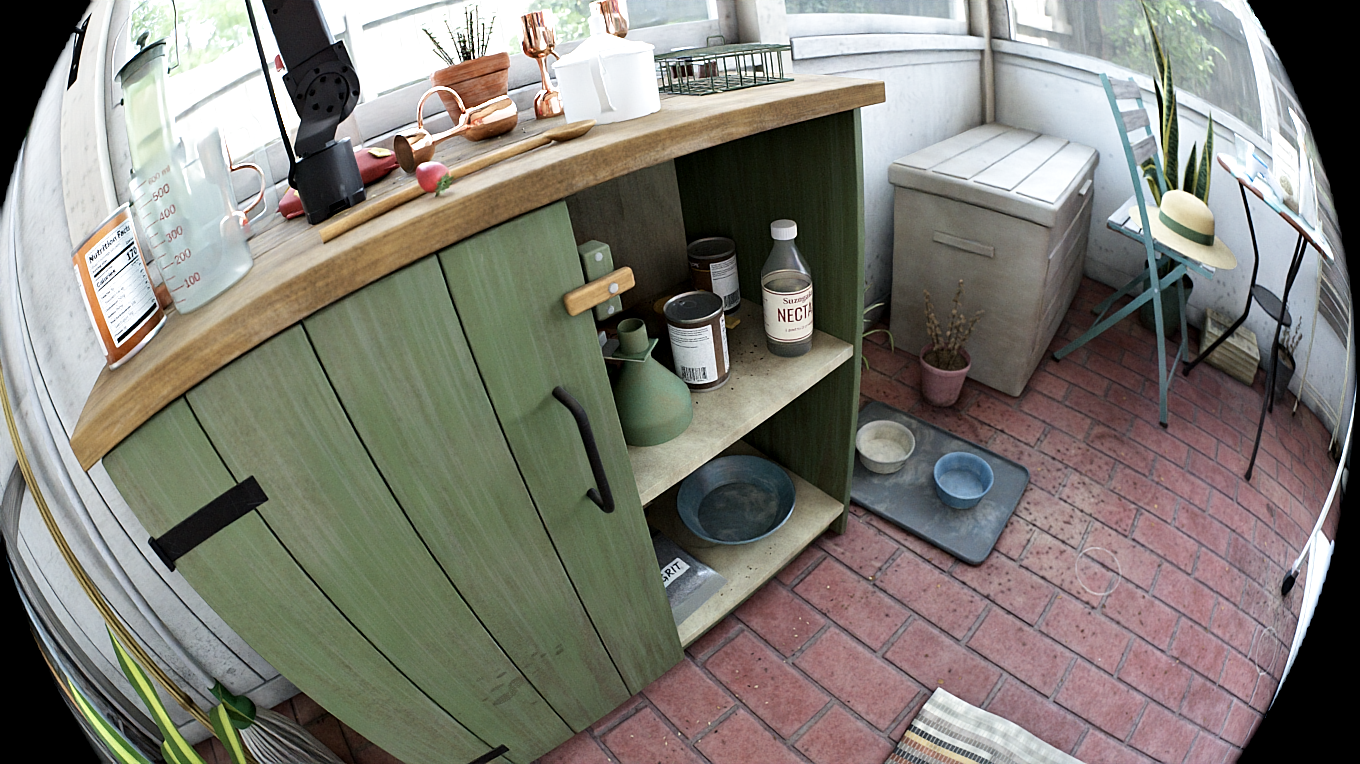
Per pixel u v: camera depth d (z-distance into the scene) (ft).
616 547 1.924
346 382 1.125
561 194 1.265
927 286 4.305
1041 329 3.831
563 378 1.515
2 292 0.619
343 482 1.196
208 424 0.917
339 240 1.074
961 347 4.110
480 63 1.777
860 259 2.329
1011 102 5.246
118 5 0.711
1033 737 1.915
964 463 3.519
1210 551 2.283
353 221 1.121
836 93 1.709
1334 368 1.741
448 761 1.810
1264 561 1.838
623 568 1.996
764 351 2.638
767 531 3.035
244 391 0.962
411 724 1.610
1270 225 2.660
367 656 1.399
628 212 2.927
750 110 1.513
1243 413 3.066
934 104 4.681
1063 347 4.212
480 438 1.415
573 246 1.379
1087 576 2.620
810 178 2.301
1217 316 3.749
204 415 0.905
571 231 1.359
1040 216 3.174
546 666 1.947
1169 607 2.159
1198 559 2.293
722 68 2.951
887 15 3.920
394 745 1.590
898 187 4.059
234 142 1.776
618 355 2.139
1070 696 2.043
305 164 1.222
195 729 2.069
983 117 5.426
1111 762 1.556
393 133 2.043
